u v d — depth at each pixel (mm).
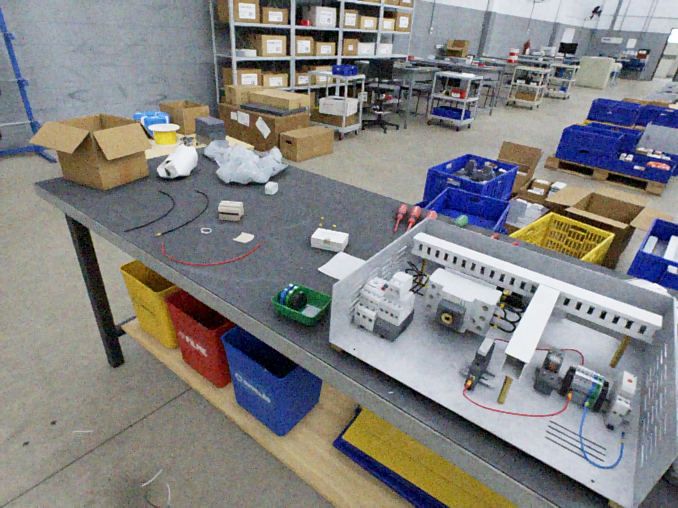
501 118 7619
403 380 694
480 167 3092
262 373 1205
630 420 643
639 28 17653
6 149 3913
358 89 6921
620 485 556
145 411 1604
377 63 5559
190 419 1586
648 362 738
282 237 1155
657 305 762
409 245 941
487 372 717
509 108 8700
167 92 5044
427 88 7113
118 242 1116
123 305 2159
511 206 2611
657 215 2606
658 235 2292
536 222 2362
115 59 4481
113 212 1221
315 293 880
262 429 1347
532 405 665
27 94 4013
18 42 3821
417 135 5978
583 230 2615
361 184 4013
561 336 824
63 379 1713
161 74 4910
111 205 1262
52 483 1342
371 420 1318
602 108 5335
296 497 1356
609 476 566
